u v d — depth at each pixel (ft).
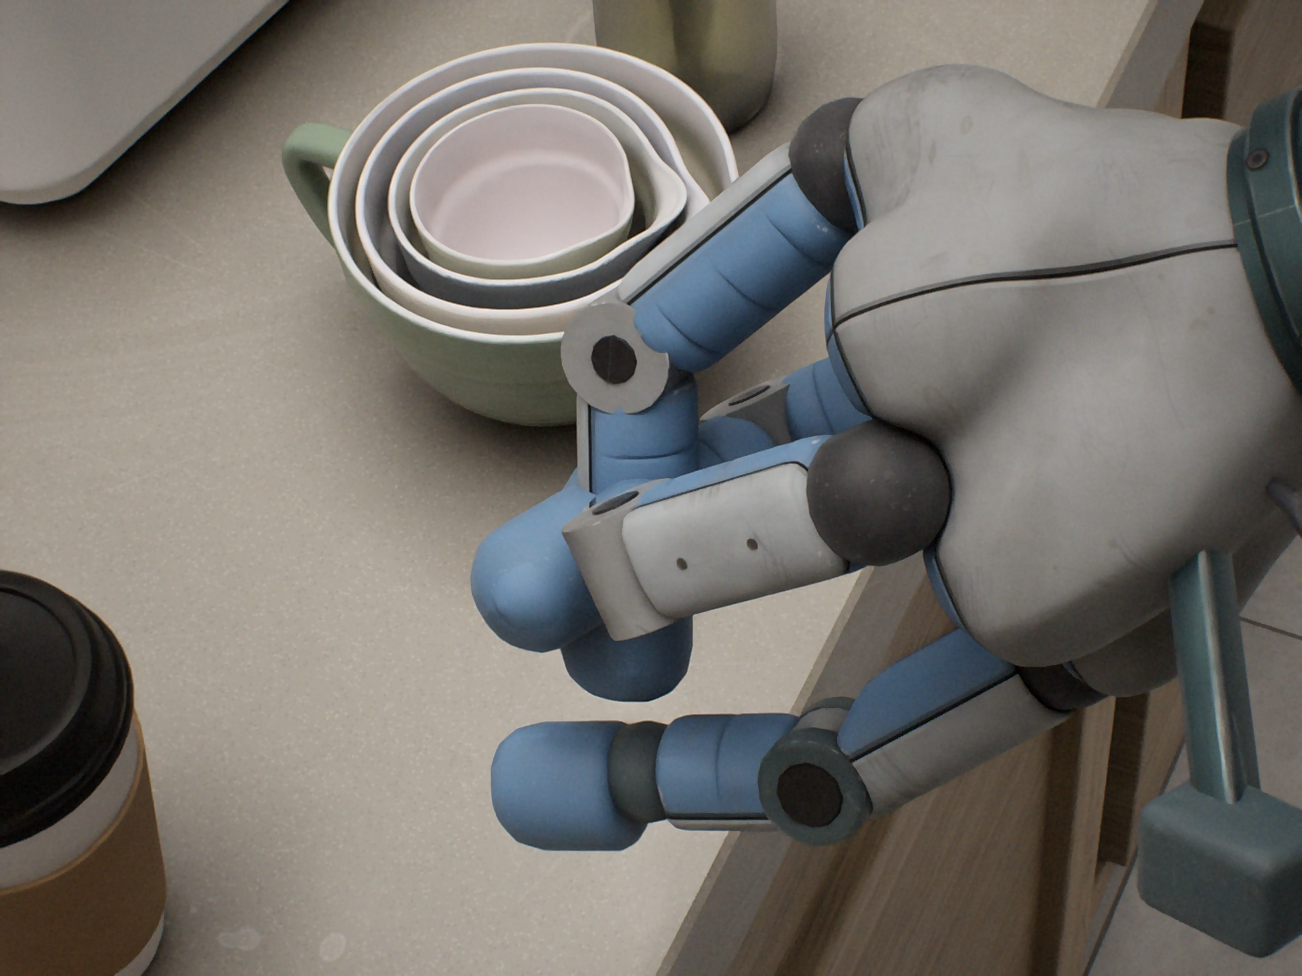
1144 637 1.610
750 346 2.554
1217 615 1.497
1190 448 1.490
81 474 2.512
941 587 1.540
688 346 1.690
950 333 1.486
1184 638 1.497
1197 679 1.482
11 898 1.994
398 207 2.409
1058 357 1.501
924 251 1.499
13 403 2.565
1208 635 1.490
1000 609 1.517
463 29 2.815
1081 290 1.500
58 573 2.449
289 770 2.318
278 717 2.349
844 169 1.605
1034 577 1.507
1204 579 1.506
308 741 2.334
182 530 2.469
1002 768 3.973
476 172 2.477
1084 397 1.496
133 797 2.027
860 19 2.791
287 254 2.652
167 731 2.347
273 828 2.287
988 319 1.487
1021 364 1.499
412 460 2.500
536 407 2.399
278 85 2.784
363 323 2.596
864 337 1.498
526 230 2.525
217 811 2.299
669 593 1.613
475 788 2.298
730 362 2.544
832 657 2.373
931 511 1.515
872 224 1.530
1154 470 1.490
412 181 2.413
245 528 2.466
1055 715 1.683
